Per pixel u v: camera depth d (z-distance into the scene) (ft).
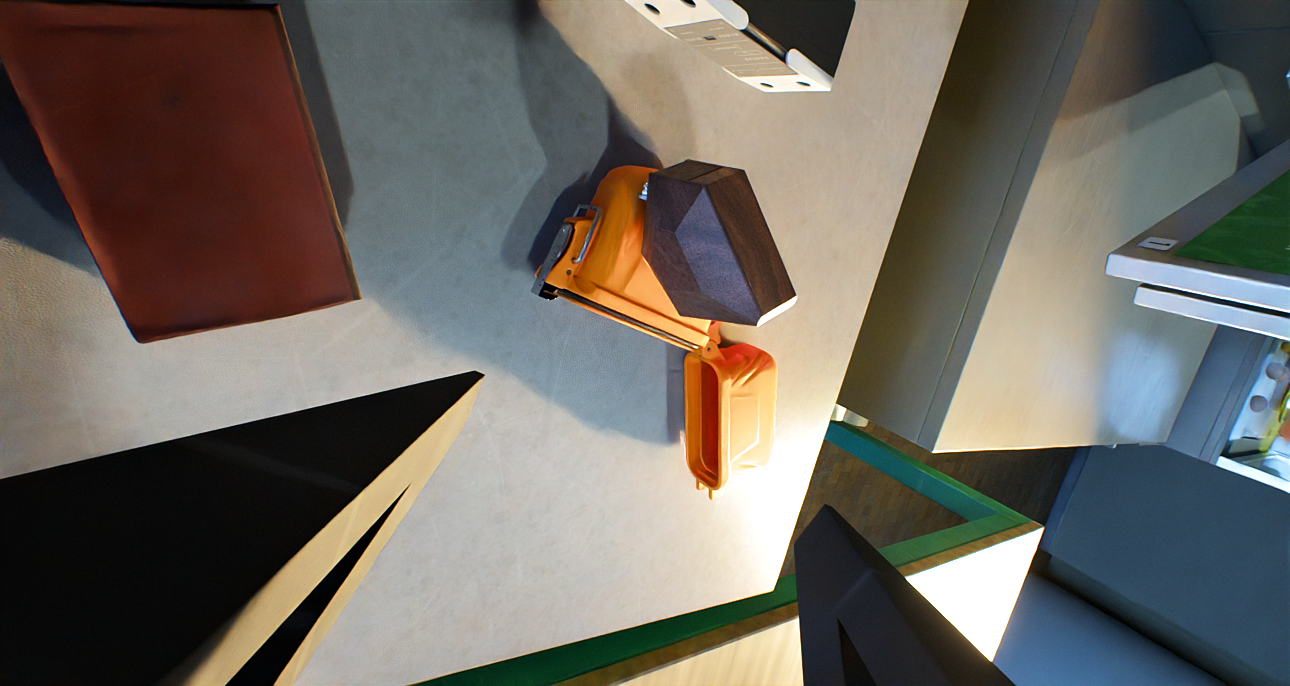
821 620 0.304
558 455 0.967
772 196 1.073
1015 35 1.838
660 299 0.868
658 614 1.243
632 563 1.149
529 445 0.928
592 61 0.802
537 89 0.770
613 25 0.804
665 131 0.902
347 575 0.207
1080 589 12.903
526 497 0.955
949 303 1.920
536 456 0.942
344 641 0.845
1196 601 10.476
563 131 0.808
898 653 0.255
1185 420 4.391
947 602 2.147
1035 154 1.763
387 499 0.208
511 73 0.745
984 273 1.844
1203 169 2.670
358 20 0.637
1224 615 10.189
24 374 0.568
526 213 0.812
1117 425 3.112
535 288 0.799
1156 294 1.361
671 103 0.893
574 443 0.979
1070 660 10.975
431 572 0.894
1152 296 1.370
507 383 0.873
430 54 0.687
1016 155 1.804
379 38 0.653
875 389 2.094
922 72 1.215
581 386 0.953
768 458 1.130
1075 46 1.708
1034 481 11.098
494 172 0.770
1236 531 10.169
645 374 1.024
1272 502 9.872
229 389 0.670
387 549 0.841
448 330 0.797
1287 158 1.635
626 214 0.799
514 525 0.958
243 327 0.660
